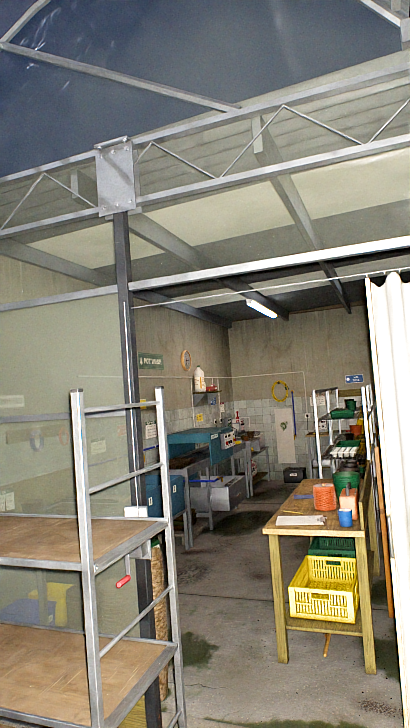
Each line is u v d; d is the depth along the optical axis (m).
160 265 5.041
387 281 1.978
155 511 4.618
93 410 1.534
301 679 2.774
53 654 1.919
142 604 2.379
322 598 3.012
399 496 2.130
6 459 3.680
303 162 2.159
